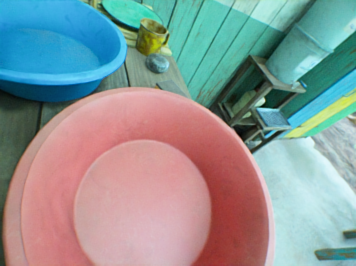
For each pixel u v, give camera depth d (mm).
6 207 155
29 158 183
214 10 991
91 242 248
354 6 897
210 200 361
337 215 1759
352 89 1420
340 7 923
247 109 1374
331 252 1284
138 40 551
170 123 366
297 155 2095
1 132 285
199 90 1526
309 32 1043
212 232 318
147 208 304
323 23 988
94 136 285
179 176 365
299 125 1794
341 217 1766
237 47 1257
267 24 1169
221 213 329
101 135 299
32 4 387
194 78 1388
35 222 163
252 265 223
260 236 248
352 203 1985
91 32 435
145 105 325
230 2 980
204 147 375
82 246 242
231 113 1627
